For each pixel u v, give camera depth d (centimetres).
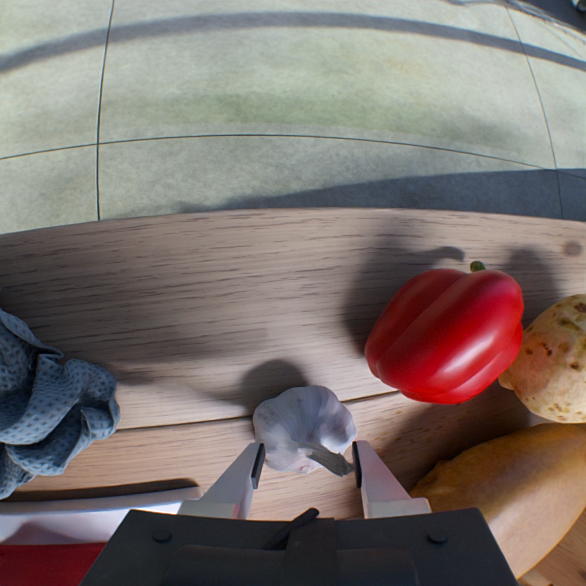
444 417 24.7
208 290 18.9
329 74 94.7
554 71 118.4
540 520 17.9
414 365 16.2
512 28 108.4
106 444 18.9
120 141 84.9
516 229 23.5
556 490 18.1
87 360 17.8
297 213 19.3
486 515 17.0
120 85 80.5
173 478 20.3
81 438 15.4
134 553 8.0
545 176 124.0
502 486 17.9
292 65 91.3
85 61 75.4
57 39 70.5
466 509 9.3
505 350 16.5
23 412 15.5
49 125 77.9
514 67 111.8
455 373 15.7
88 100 79.2
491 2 103.1
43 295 16.6
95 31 73.1
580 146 128.6
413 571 6.0
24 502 17.6
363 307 21.3
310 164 99.4
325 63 93.6
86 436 15.8
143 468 19.7
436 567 7.0
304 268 20.0
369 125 101.3
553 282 25.6
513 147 117.2
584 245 26.2
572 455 19.2
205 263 18.6
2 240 15.5
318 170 100.3
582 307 18.8
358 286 21.0
